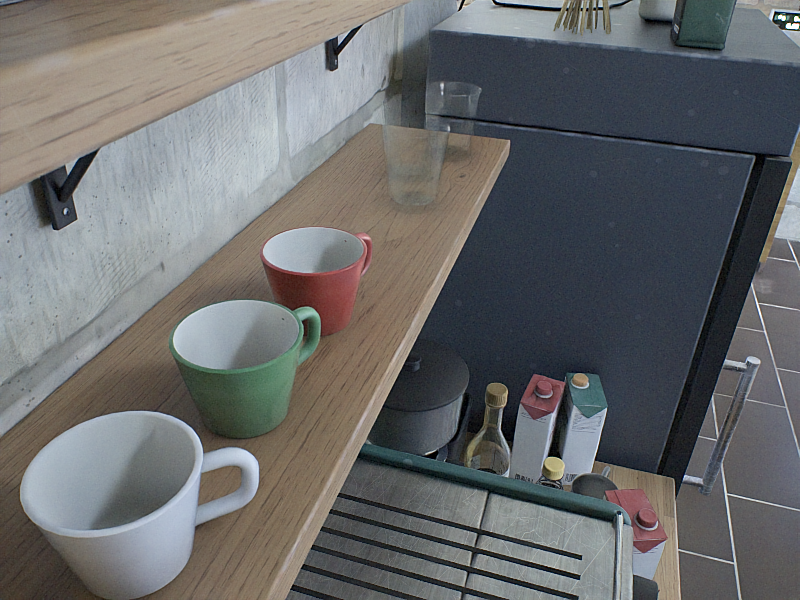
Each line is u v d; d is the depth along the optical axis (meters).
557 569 0.661
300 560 0.387
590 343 1.213
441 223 0.743
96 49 0.162
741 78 0.937
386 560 0.665
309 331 0.490
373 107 1.097
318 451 0.440
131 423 0.369
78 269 0.496
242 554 0.371
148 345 0.533
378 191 0.815
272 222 0.732
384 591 0.635
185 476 0.366
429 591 0.637
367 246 0.590
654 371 1.203
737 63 0.929
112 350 0.526
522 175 1.098
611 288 1.149
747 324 3.425
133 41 0.174
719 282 1.099
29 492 0.319
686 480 1.319
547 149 1.065
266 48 0.242
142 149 0.543
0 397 0.451
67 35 0.169
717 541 2.262
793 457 2.615
